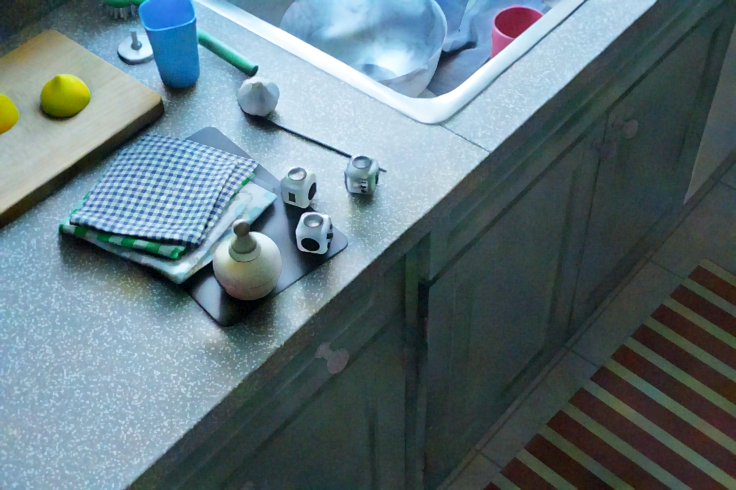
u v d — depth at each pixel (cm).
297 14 159.1
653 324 220.4
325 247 113.7
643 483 196.9
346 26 165.5
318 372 125.6
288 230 117.1
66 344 108.3
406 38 164.1
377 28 165.7
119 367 106.3
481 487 197.5
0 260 115.8
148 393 104.2
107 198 118.8
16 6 139.4
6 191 119.6
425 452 170.8
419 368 154.5
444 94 161.4
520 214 152.0
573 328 203.4
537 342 189.8
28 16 141.7
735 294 224.9
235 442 118.7
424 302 142.2
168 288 112.7
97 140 124.6
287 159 124.8
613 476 198.0
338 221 118.2
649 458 200.3
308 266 113.7
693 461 199.6
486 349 169.7
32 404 103.7
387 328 135.2
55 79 126.2
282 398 122.3
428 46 160.9
